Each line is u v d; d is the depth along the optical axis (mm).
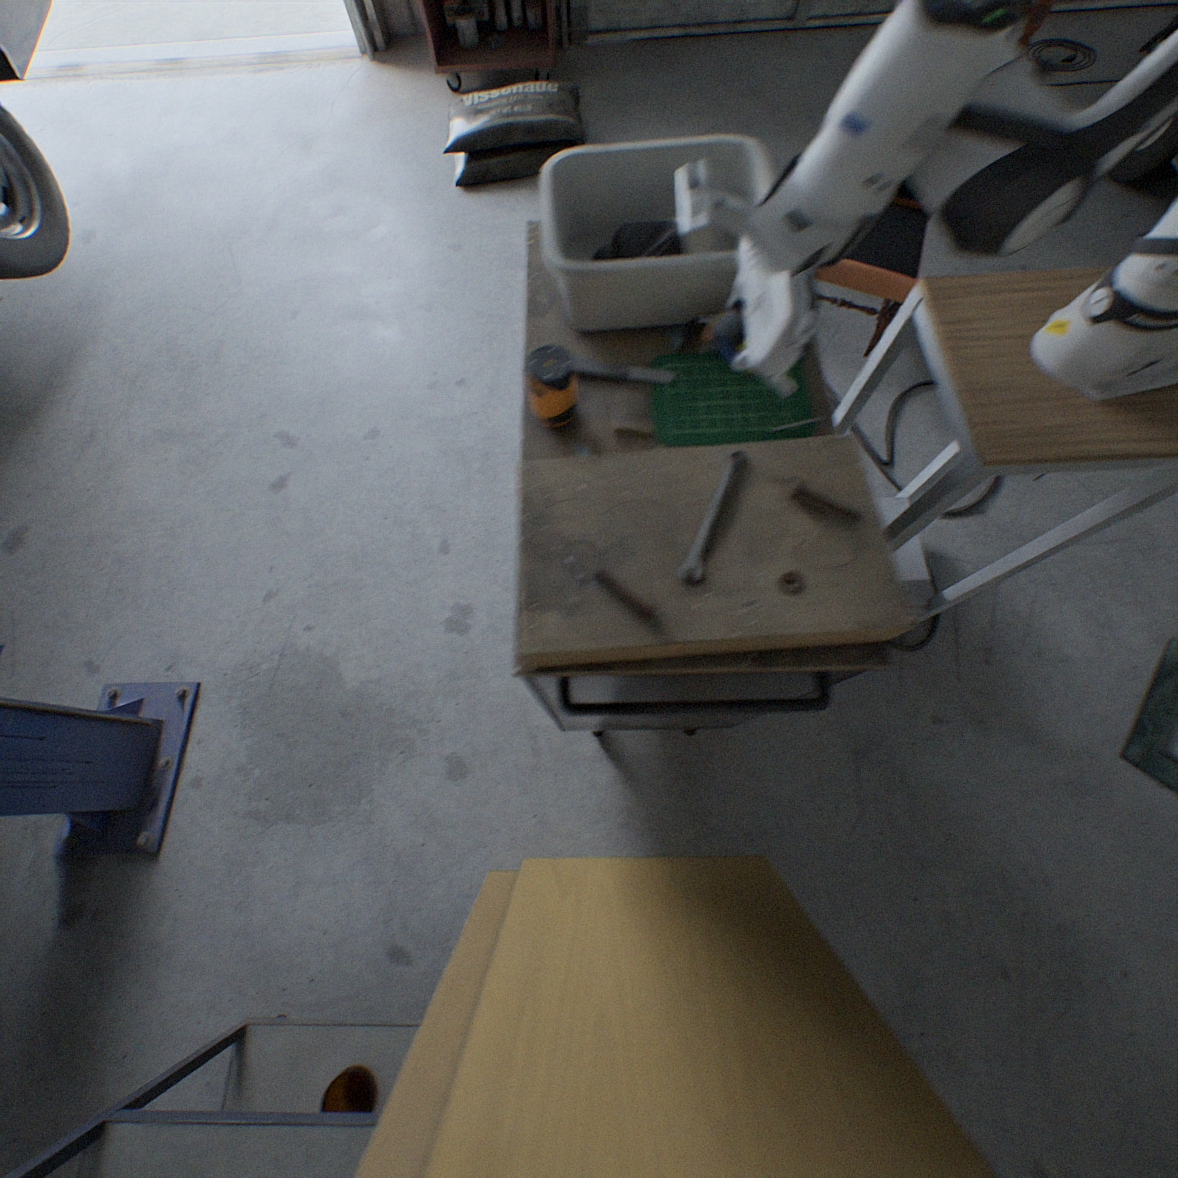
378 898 1520
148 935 1512
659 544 676
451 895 1514
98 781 1487
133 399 2232
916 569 1544
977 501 1870
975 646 1703
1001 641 1705
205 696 1756
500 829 1571
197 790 1649
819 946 1083
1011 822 1518
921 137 415
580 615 646
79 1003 1460
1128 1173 1244
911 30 375
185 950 1494
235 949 1490
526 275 953
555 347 747
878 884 1478
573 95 2557
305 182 2700
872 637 659
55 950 1509
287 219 2603
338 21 3246
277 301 2403
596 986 981
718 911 1223
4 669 1822
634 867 1453
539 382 729
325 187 2679
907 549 1568
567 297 844
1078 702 1628
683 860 1488
